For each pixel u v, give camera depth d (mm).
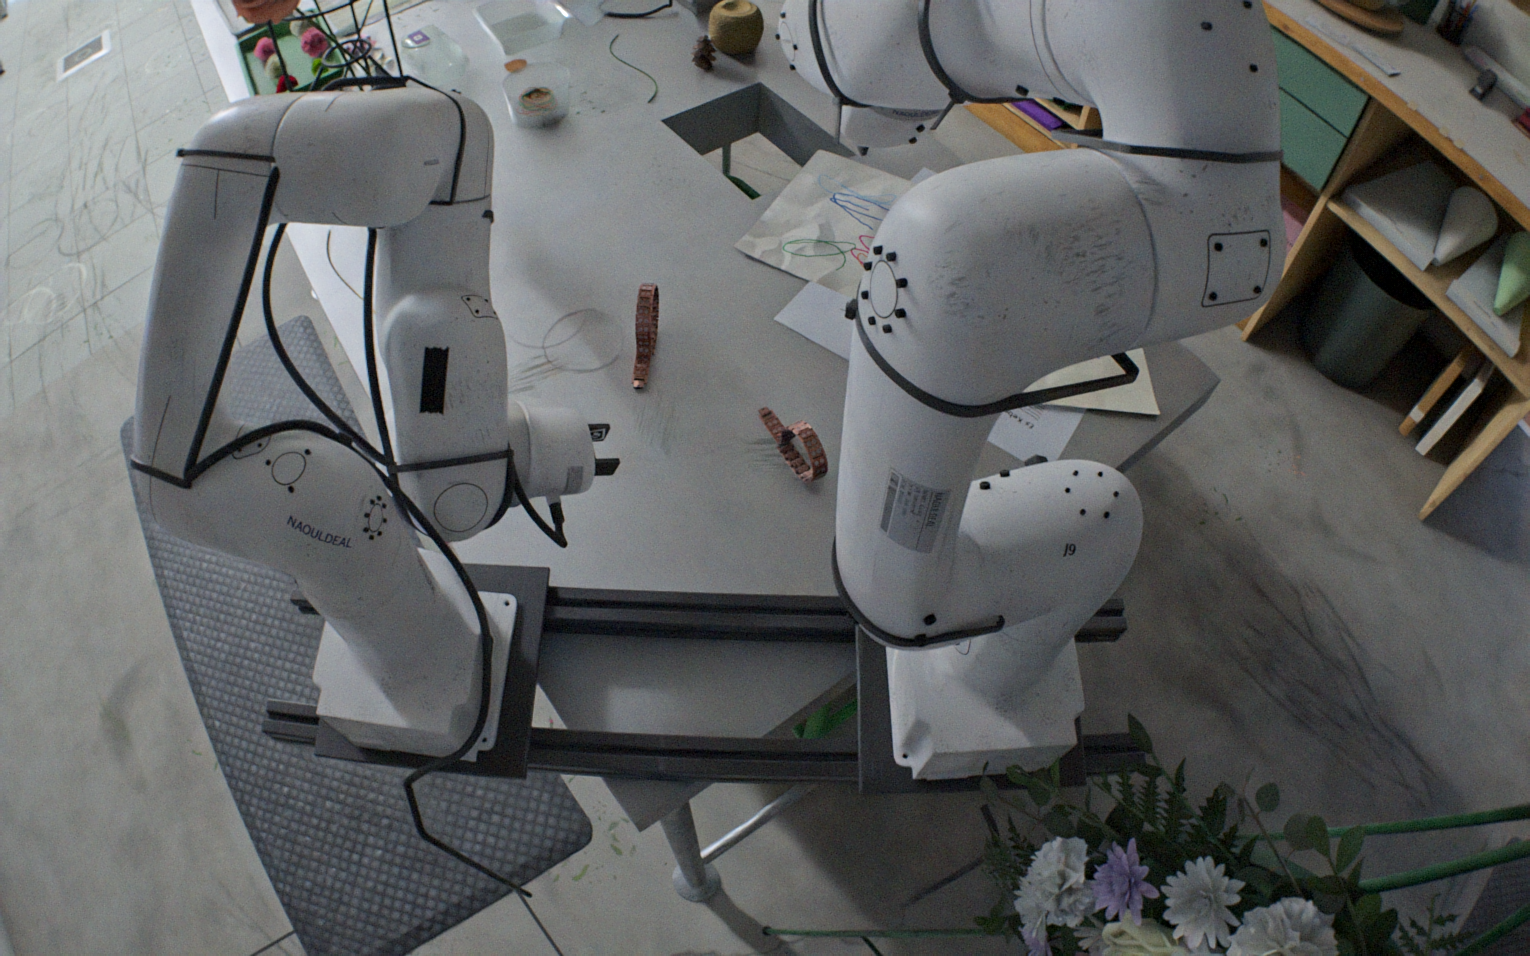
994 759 614
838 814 1534
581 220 1006
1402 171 1815
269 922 1341
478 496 586
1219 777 1576
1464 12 1556
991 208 283
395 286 550
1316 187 1736
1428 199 1765
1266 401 2082
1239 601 1782
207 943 1298
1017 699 612
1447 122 1386
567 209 1016
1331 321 2031
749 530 804
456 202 538
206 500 443
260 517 442
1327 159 1671
